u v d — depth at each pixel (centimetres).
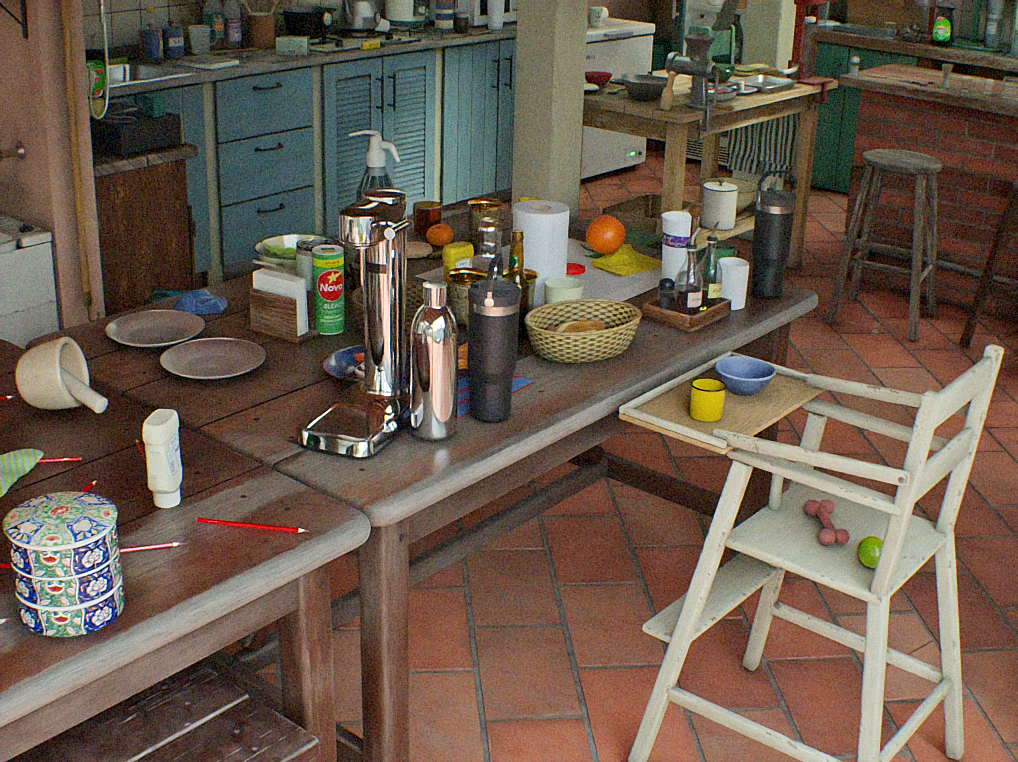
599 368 260.4
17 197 383.6
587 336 258.1
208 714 205.4
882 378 467.3
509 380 232.6
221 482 207.0
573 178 489.1
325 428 223.7
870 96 545.8
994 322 528.8
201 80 502.2
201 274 537.4
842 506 254.4
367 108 579.4
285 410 237.3
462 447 224.9
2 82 371.6
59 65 359.4
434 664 297.1
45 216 375.4
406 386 236.7
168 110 495.3
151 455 193.7
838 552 237.5
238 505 199.9
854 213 504.3
